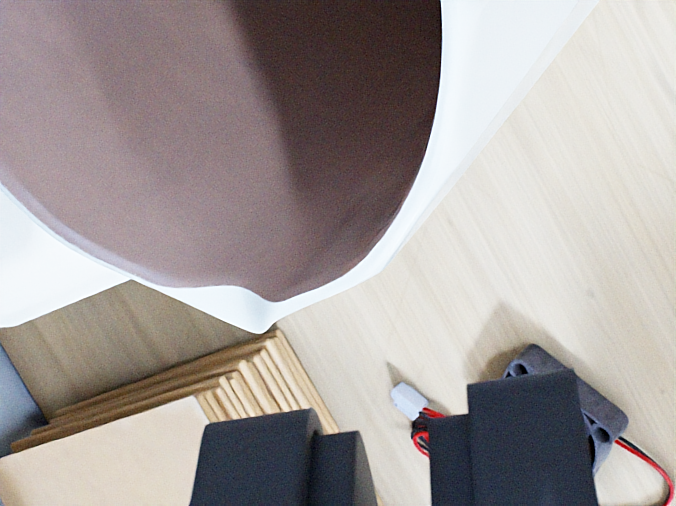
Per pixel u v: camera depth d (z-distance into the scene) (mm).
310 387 605
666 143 468
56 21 343
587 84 475
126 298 651
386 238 271
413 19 367
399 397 573
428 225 537
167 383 636
